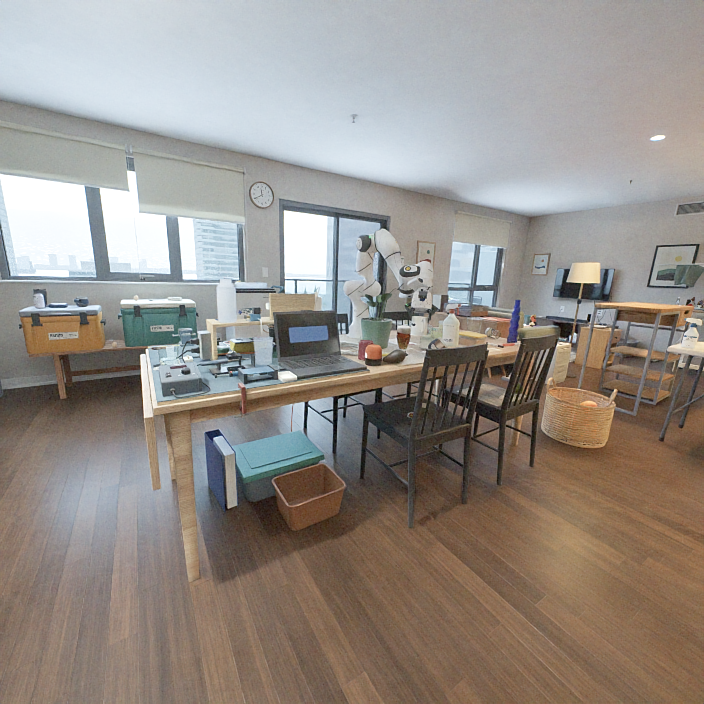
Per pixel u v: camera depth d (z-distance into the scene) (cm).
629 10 163.8
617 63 203.4
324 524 159.1
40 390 314.2
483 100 250.9
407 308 166.3
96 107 284.2
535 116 272.4
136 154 330.8
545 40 186.2
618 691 98.0
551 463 219.7
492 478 200.8
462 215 590.0
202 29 187.3
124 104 277.2
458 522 163.5
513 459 223.0
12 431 236.0
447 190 511.9
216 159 369.7
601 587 131.3
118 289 346.8
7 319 306.8
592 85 226.9
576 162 373.1
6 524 152.1
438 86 234.7
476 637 111.3
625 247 568.4
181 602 119.5
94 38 197.9
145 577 128.6
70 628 109.6
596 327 473.5
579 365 483.5
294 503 172.4
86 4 172.3
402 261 535.9
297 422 266.5
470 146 338.8
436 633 112.1
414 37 187.5
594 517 170.5
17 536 145.7
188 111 285.4
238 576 130.4
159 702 91.8
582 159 363.4
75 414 266.4
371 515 166.2
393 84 234.2
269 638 108.8
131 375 367.0
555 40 185.9
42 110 291.0
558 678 100.6
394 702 93.6
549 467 214.9
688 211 501.4
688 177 410.4
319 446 230.7
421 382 142.6
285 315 150.9
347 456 219.3
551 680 100.1
